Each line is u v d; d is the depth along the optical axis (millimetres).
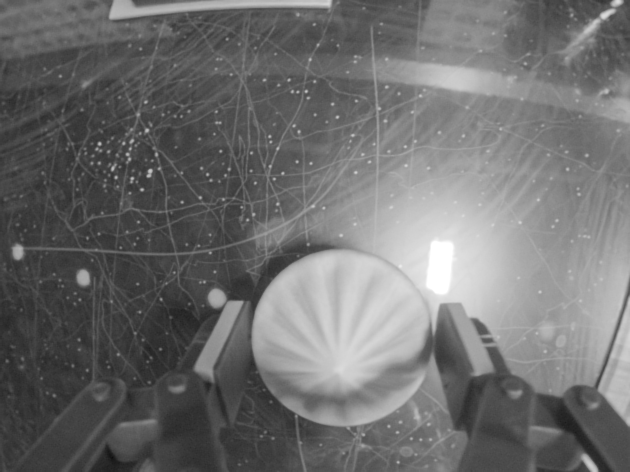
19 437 200
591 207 166
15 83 199
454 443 173
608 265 165
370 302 108
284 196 181
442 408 174
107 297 191
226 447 185
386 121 176
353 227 178
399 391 115
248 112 183
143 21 189
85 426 68
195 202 185
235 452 184
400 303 113
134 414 79
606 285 165
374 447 177
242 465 184
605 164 165
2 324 200
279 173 181
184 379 82
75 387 194
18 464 56
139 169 189
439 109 174
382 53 176
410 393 117
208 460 58
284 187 181
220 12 184
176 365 187
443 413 174
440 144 174
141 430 78
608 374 163
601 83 164
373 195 177
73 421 69
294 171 181
